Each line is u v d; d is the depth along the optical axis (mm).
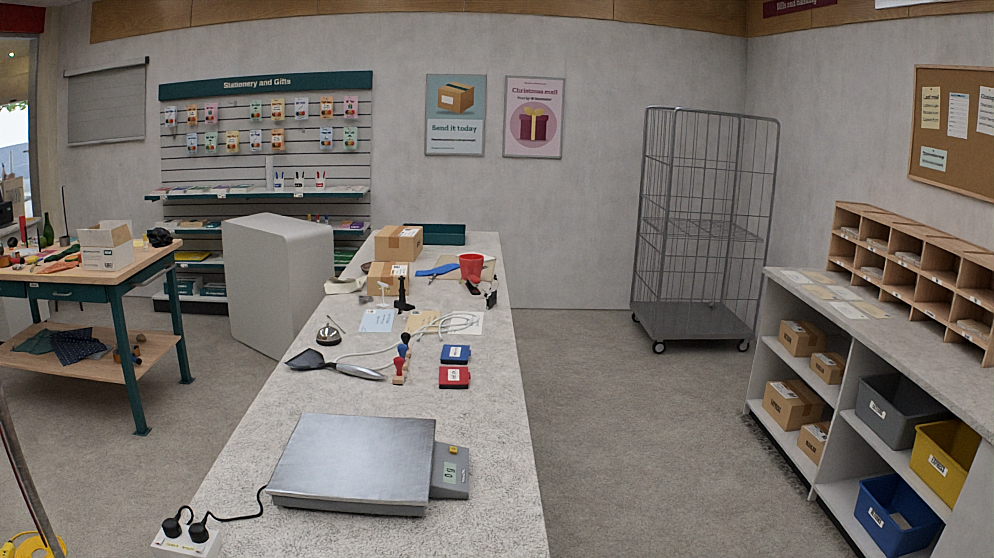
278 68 4384
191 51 4267
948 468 1643
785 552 2178
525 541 1048
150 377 3378
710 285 5126
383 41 4396
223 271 4784
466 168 4721
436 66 4482
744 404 3498
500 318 2179
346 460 1175
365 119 4532
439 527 1074
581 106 4640
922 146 2477
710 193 4898
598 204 4867
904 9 2460
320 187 4428
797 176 3871
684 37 4522
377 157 4648
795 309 3208
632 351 4270
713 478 2753
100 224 2674
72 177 4446
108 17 4062
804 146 3752
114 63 4149
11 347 2792
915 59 2462
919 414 2162
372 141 4610
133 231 4645
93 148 4398
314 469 1131
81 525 1948
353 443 1240
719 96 4673
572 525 2424
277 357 3781
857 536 2081
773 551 2193
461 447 1307
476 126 4616
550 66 4537
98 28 4078
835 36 3222
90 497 2145
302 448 1200
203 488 1092
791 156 3947
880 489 2221
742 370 3977
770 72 4188
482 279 2611
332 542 999
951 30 2133
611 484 2723
